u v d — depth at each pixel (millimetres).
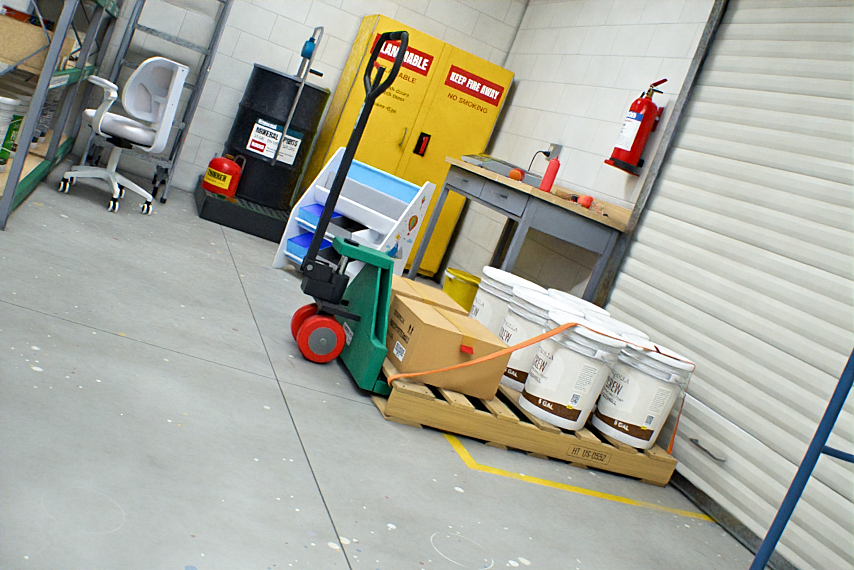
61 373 2088
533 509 2451
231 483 1885
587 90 5089
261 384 2625
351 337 3121
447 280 5095
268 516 1800
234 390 2479
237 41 5815
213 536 1627
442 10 6180
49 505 1488
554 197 4090
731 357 3223
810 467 1402
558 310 3189
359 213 4338
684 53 4238
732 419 3119
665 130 4049
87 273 3042
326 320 3042
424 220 6075
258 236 5260
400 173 5927
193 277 3618
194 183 5985
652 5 4664
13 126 3513
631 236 4125
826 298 2878
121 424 1949
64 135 5509
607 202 4478
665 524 2754
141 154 5011
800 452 2763
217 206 5136
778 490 2789
